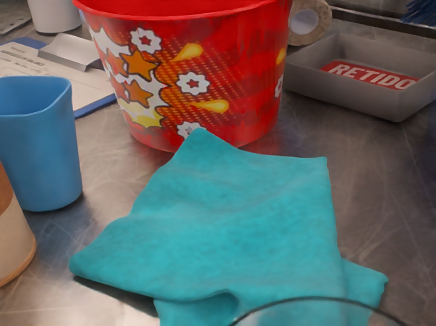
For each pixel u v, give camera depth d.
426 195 0.472
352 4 0.802
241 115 0.524
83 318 0.391
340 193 0.482
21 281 0.423
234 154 0.531
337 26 0.766
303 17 0.736
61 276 0.424
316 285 0.359
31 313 0.398
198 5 0.603
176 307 0.380
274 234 0.431
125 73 0.503
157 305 0.386
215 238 0.421
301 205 0.446
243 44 0.477
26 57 0.739
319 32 0.721
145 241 0.422
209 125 0.521
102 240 0.437
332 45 0.665
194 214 0.452
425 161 0.510
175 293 0.379
